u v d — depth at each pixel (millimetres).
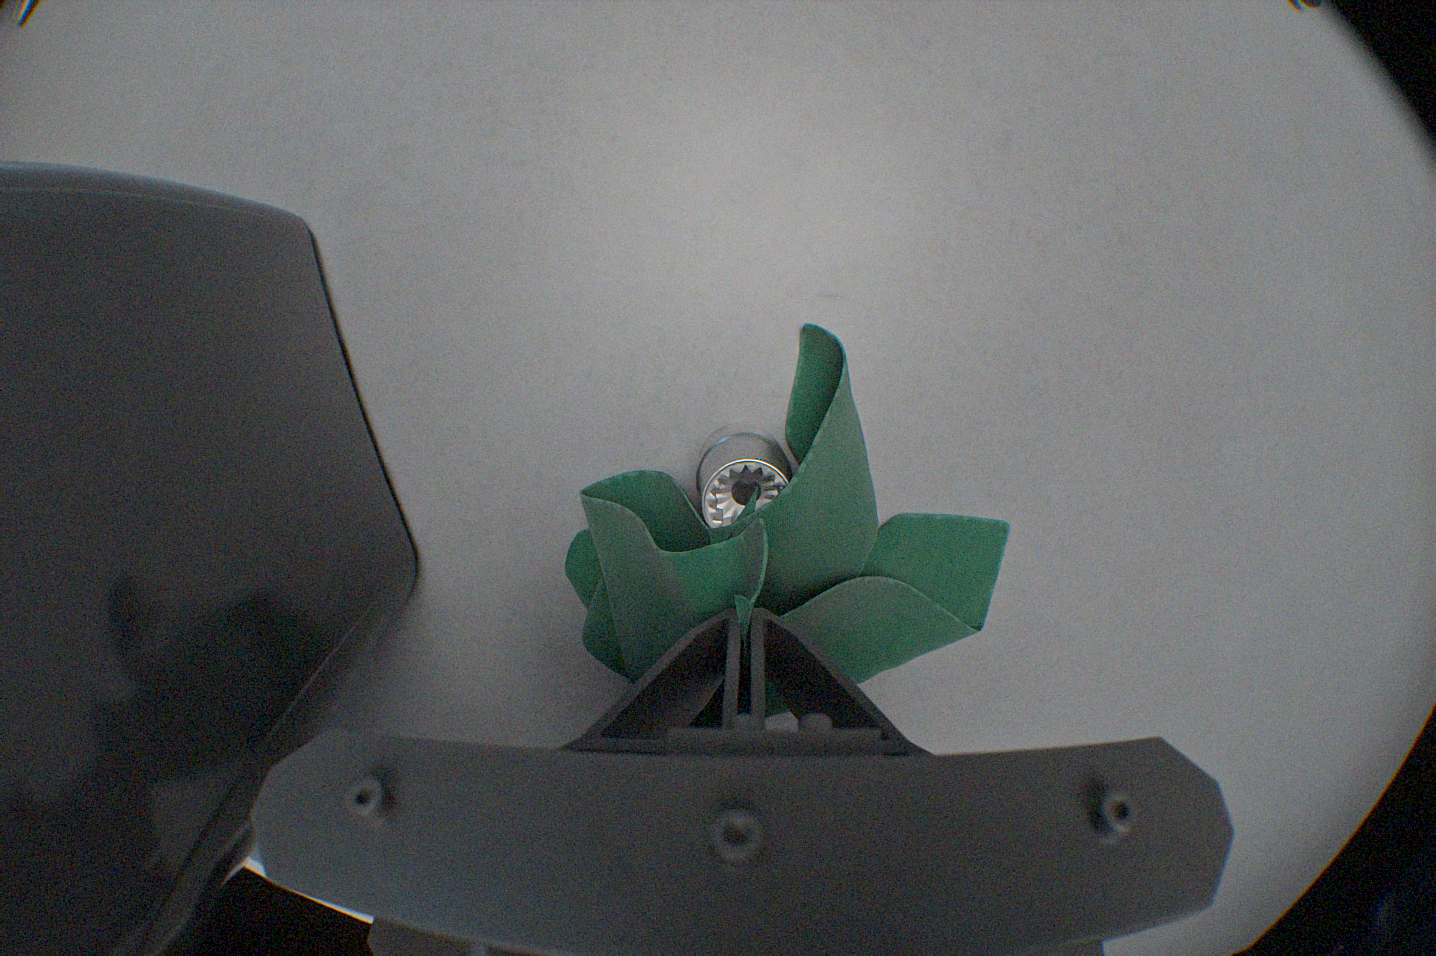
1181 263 120
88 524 68
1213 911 333
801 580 171
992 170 124
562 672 239
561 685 243
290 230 135
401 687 255
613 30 114
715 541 151
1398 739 206
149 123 111
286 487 136
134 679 76
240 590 113
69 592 62
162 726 81
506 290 165
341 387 169
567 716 251
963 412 169
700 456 174
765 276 156
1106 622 200
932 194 133
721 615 115
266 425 128
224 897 92
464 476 199
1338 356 106
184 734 87
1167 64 72
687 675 111
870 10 99
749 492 172
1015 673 218
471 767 55
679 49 117
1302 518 153
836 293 156
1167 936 350
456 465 198
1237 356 131
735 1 104
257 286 121
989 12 88
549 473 196
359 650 167
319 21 101
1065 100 101
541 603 223
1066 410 161
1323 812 260
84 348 63
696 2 106
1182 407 149
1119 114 96
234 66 106
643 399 180
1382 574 147
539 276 162
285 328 137
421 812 51
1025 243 135
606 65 122
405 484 203
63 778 54
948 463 179
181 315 92
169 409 91
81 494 66
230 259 107
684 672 110
